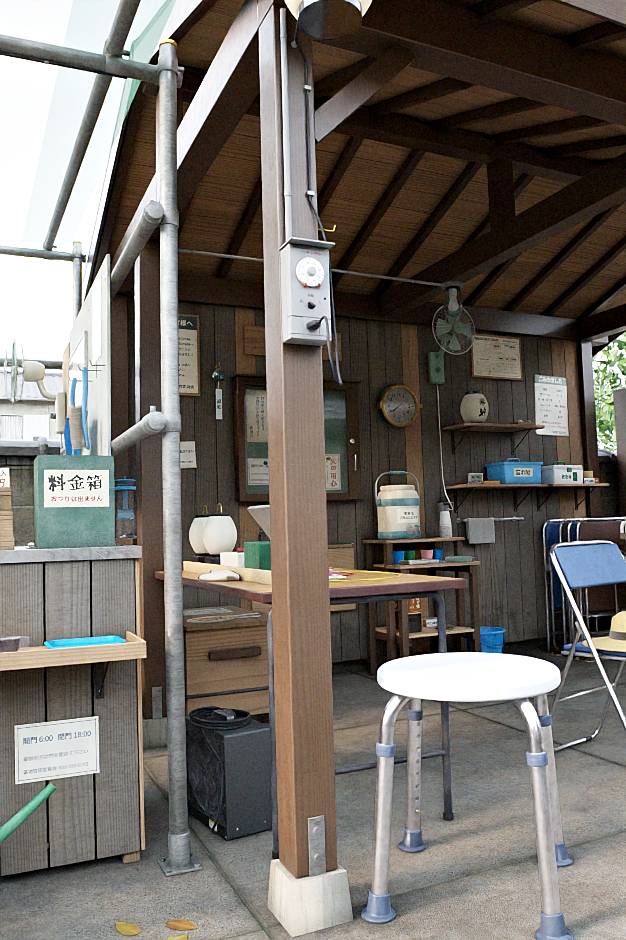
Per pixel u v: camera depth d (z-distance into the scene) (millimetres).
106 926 1657
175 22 2302
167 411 2035
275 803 2005
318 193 3855
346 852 2023
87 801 1948
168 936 1611
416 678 1723
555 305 5189
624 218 4457
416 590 2170
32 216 3590
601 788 2432
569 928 1589
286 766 1689
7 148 2783
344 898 1661
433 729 3228
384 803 1691
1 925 1662
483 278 4806
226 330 4292
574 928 1587
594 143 3486
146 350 3228
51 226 3632
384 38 1946
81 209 3523
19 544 3875
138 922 1673
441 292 4196
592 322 5248
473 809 2300
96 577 2007
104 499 2053
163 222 2073
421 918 1660
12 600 1915
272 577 1772
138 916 1701
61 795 1923
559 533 4846
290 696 1671
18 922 1676
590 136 3432
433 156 3743
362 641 4485
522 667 1807
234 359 4298
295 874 1641
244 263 4278
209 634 3313
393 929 1617
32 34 2057
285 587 1698
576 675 4234
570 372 5339
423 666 1866
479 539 4784
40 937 1611
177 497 2025
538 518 5110
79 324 3222
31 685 1917
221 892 1811
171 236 2075
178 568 2009
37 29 2035
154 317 3254
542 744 1609
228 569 2601
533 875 1845
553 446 5217
